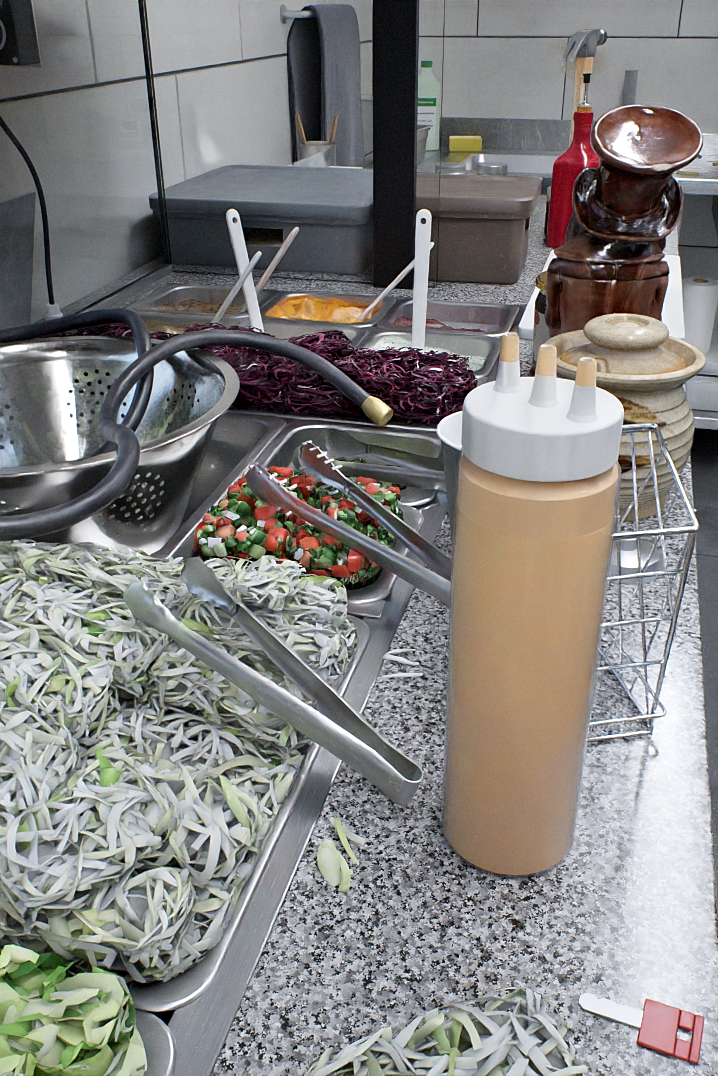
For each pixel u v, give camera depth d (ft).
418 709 2.015
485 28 10.069
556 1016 1.409
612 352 2.588
